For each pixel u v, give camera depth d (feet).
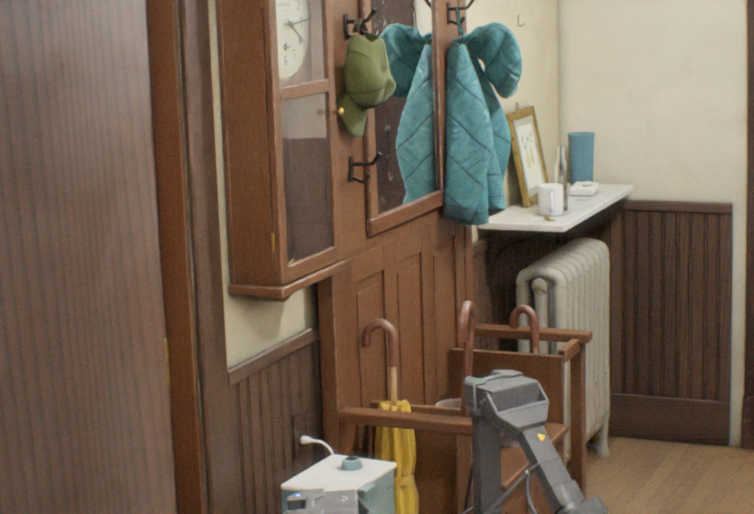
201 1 10.944
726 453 18.454
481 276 16.474
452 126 14.674
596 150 18.736
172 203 11.015
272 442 12.329
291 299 12.575
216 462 11.465
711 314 18.502
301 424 12.716
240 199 11.456
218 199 11.427
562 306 16.596
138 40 3.448
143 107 3.482
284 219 11.428
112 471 3.438
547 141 18.433
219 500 11.532
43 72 3.135
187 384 11.260
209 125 11.137
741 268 18.279
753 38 17.632
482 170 14.644
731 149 18.055
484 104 14.642
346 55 12.565
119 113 3.396
